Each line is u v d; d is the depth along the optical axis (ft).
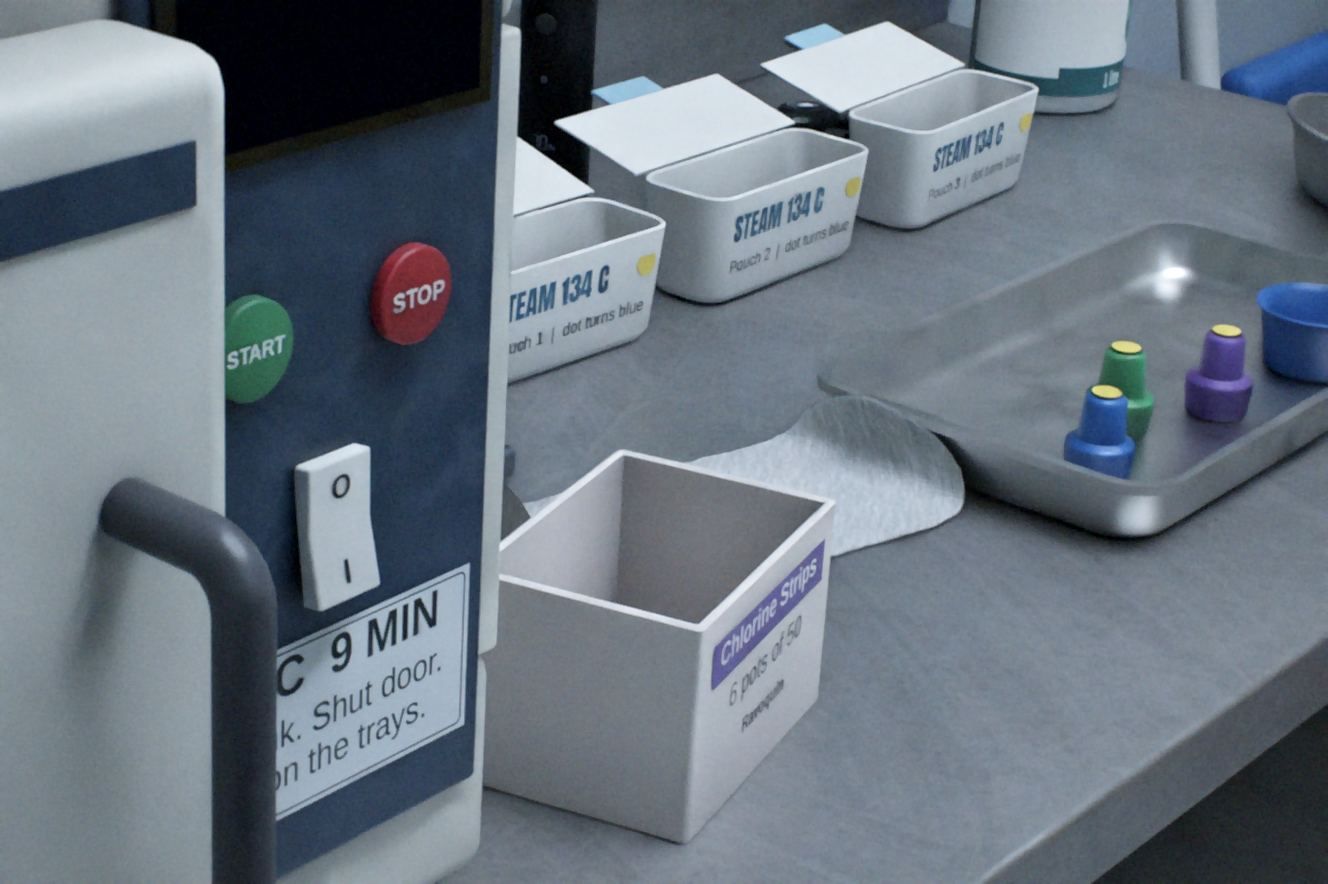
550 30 4.502
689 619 3.151
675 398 3.912
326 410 2.284
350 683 2.410
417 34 2.224
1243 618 3.378
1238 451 3.612
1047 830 2.896
